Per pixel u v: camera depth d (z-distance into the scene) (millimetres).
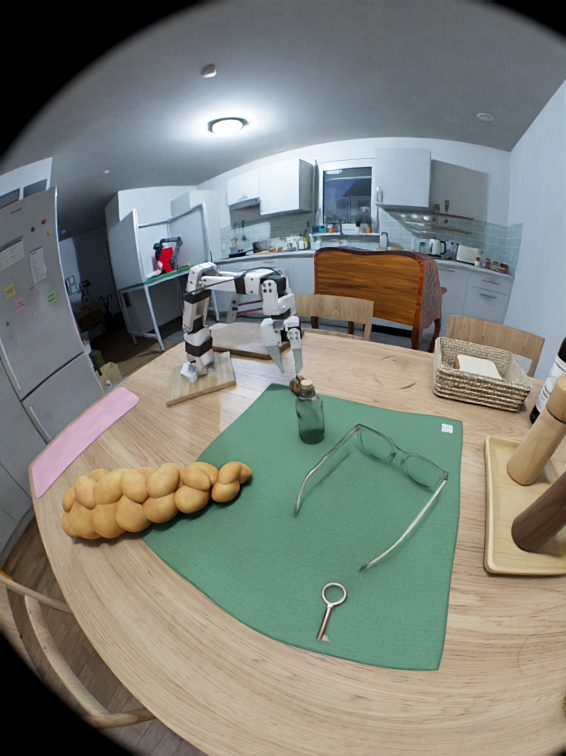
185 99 494
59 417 773
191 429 373
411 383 498
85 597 95
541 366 1166
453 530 241
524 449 265
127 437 339
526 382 396
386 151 1617
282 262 2525
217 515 251
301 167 2003
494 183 1635
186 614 142
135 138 647
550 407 222
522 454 268
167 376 520
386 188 1886
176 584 167
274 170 2036
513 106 539
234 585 183
